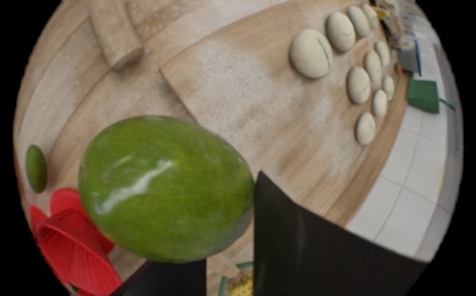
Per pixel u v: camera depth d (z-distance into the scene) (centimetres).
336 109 26.3
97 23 9.2
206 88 16.5
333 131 27.2
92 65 12.5
